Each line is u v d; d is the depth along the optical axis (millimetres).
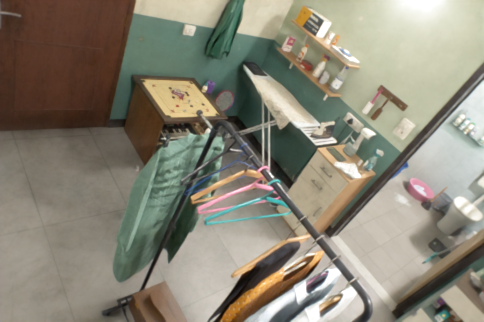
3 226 2190
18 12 2218
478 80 2432
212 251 2741
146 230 1699
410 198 4892
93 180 2761
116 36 2704
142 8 2663
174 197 1640
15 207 2317
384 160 2976
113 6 2527
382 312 3033
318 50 3339
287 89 3680
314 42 3362
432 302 2503
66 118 2976
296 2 3465
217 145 1579
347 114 3151
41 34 2388
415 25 2667
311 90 3453
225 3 3057
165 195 1590
